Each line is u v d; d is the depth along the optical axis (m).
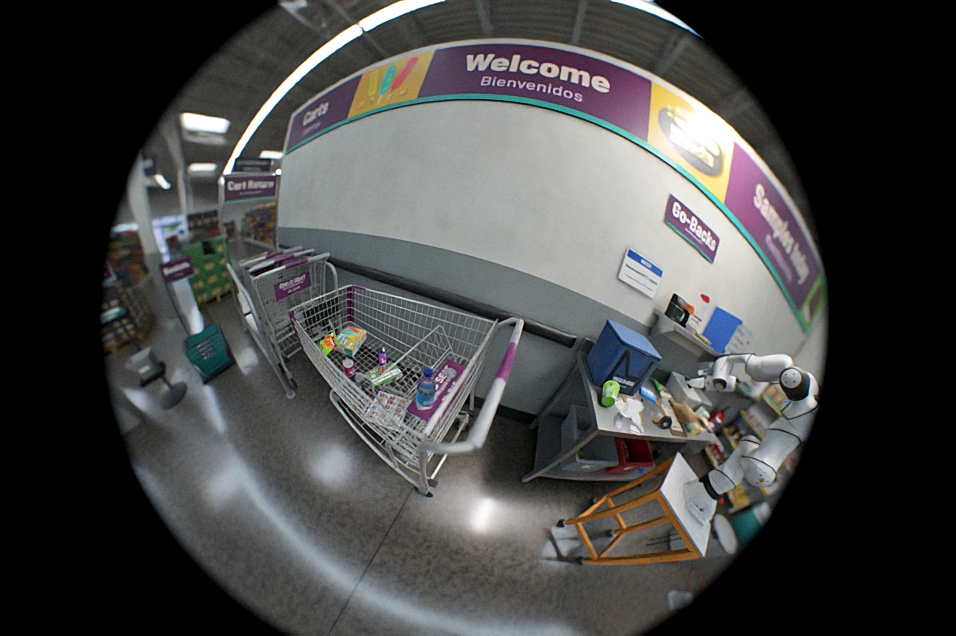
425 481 0.626
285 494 0.444
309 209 1.299
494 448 1.254
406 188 1.003
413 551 0.463
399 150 0.888
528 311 1.111
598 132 0.513
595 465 0.745
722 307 0.501
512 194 0.863
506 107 0.606
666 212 0.540
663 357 0.868
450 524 0.672
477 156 0.812
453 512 0.753
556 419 1.314
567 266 0.931
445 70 0.505
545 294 1.037
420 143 0.840
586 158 0.626
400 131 0.816
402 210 1.076
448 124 0.742
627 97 0.292
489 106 0.626
